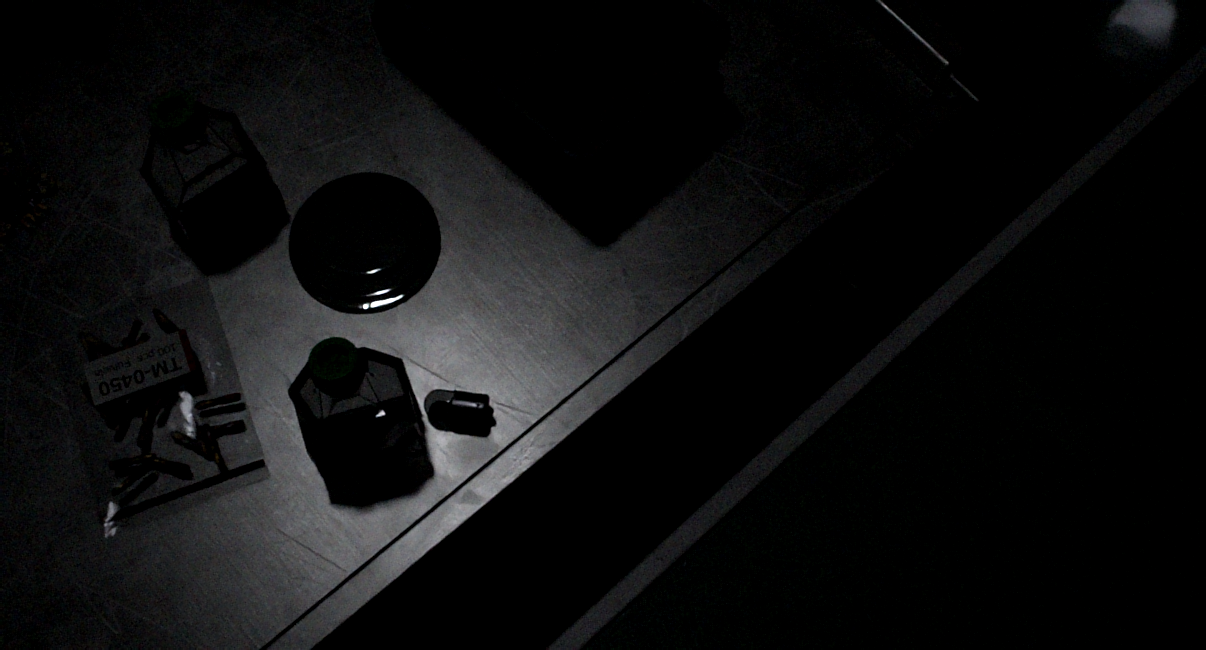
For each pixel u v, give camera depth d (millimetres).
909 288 996
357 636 685
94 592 691
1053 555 695
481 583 994
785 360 1048
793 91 782
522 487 691
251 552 697
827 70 786
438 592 992
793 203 759
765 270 718
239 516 703
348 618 661
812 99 780
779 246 722
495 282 745
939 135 746
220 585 692
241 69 788
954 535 698
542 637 1317
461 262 748
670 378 729
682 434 1030
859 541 697
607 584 1333
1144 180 762
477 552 719
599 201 746
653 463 1023
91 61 790
